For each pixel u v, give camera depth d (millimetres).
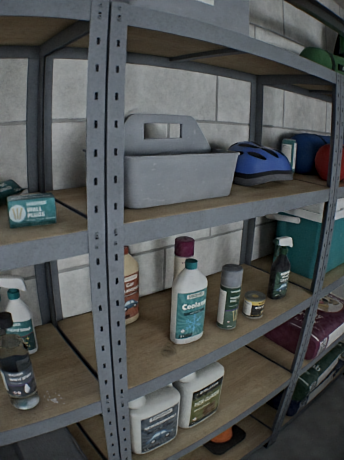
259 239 1635
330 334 1532
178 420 1136
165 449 1037
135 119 845
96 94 573
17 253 561
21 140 891
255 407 1262
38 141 911
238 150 1132
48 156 946
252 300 1111
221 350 984
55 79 900
